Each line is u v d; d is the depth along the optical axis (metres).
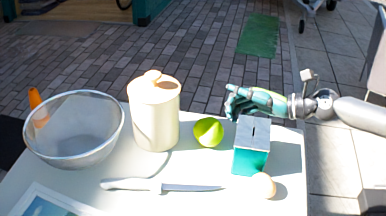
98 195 0.593
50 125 0.757
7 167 1.531
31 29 3.171
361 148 1.789
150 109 0.625
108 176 0.636
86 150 0.694
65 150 0.687
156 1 3.366
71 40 2.906
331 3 3.846
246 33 3.114
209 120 0.696
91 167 0.653
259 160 0.614
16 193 0.568
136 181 0.606
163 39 2.926
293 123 1.976
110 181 0.602
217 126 0.695
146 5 3.050
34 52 2.704
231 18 3.457
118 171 0.650
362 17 4.034
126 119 0.792
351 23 3.727
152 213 0.568
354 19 3.893
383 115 0.574
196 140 0.740
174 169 0.664
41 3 3.473
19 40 2.956
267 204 0.594
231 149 0.720
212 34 3.055
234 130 0.774
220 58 2.644
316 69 2.586
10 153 1.623
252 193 0.617
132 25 3.191
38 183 0.580
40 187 0.572
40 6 3.476
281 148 0.726
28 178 0.607
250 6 3.877
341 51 2.940
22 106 2.007
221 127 0.704
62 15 3.474
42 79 2.307
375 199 1.355
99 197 0.589
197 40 2.927
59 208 0.543
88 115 0.798
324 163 1.687
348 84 2.416
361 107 0.598
